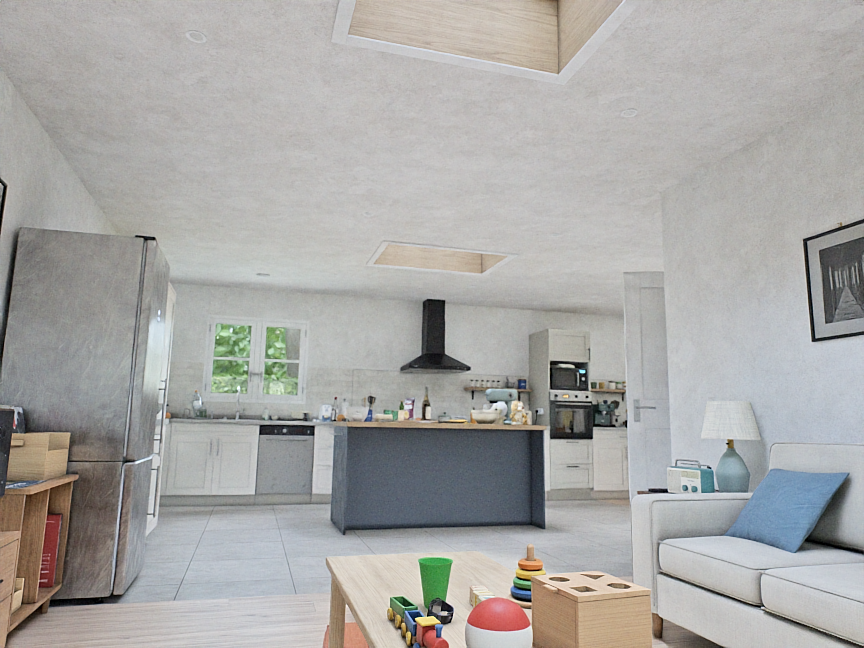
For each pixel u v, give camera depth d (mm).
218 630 2688
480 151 3708
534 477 5782
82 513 3063
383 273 6738
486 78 2930
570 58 2772
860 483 2411
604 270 6433
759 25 2511
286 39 2662
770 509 2535
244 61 2830
